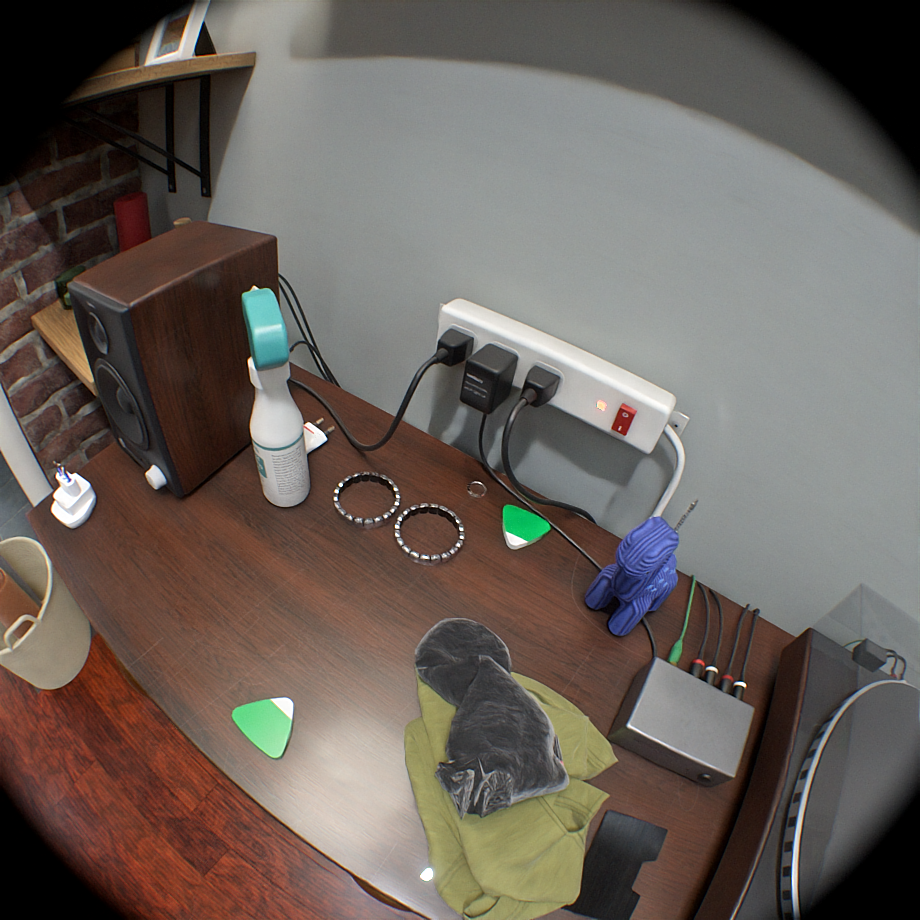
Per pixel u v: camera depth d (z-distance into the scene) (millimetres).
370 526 450
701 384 388
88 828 658
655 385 412
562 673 380
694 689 337
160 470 419
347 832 270
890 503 324
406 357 561
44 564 938
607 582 393
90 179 528
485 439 571
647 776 320
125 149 468
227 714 313
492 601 420
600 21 232
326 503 467
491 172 370
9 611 699
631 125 284
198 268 330
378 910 717
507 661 371
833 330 288
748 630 425
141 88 349
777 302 307
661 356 395
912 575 336
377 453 523
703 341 365
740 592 488
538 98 304
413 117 366
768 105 214
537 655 389
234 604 378
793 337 314
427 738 317
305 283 575
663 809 300
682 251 329
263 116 436
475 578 434
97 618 336
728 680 358
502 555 455
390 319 538
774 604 468
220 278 354
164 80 339
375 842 268
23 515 1189
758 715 360
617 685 376
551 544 471
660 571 374
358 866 253
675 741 305
